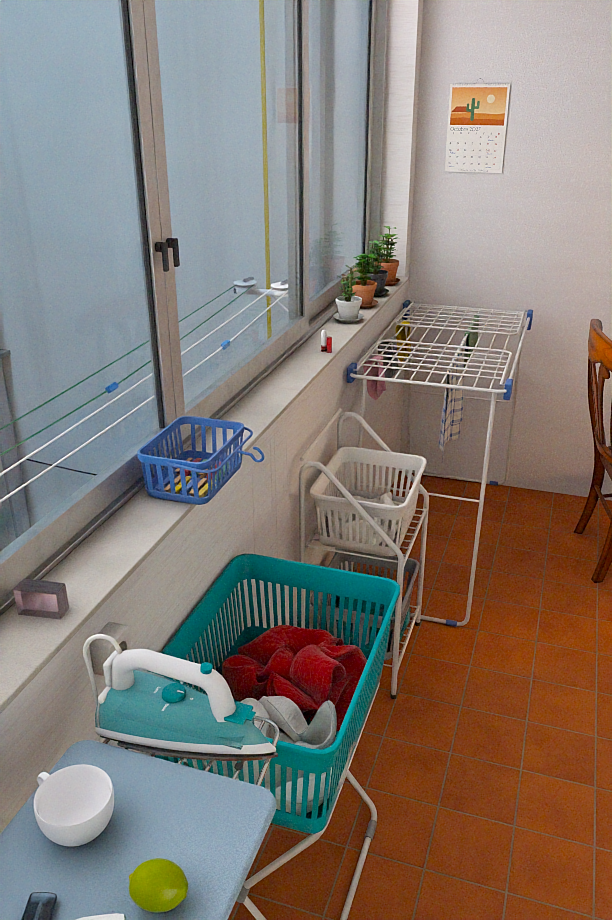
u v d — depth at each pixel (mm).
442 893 1964
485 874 2010
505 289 3527
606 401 3586
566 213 3318
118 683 1231
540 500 3777
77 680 1364
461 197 3427
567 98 3143
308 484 2542
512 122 3243
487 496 3817
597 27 3013
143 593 1555
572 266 3397
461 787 2257
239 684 1802
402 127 3294
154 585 1596
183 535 1695
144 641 1587
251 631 2042
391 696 2580
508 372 3678
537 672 2690
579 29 3035
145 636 1588
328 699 1757
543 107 3184
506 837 2107
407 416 3934
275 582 1974
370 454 2673
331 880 1999
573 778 2282
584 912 1915
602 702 2558
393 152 3346
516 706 2546
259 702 1681
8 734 1196
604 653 2775
